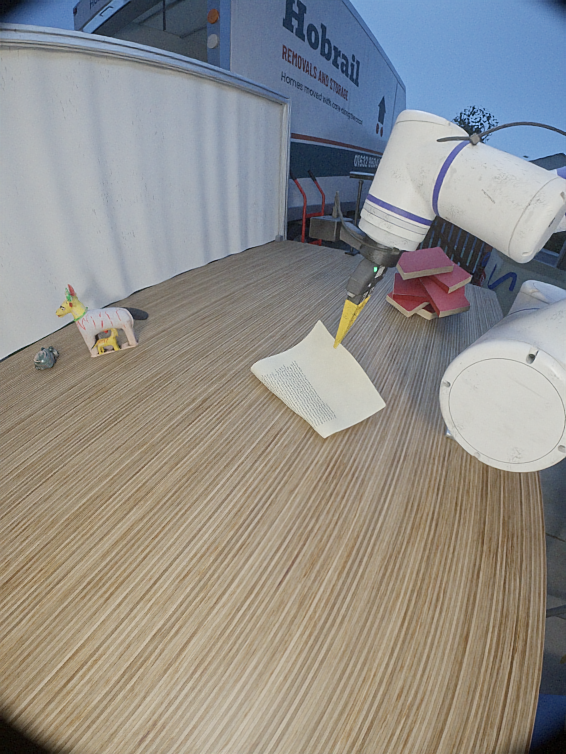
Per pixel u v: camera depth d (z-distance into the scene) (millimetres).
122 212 772
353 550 319
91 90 492
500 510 352
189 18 1717
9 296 560
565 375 180
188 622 239
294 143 1891
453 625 235
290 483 397
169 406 507
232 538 326
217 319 784
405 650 219
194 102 770
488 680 178
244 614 253
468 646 213
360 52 2009
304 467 421
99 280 797
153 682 182
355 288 372
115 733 133
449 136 226
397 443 462
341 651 223
